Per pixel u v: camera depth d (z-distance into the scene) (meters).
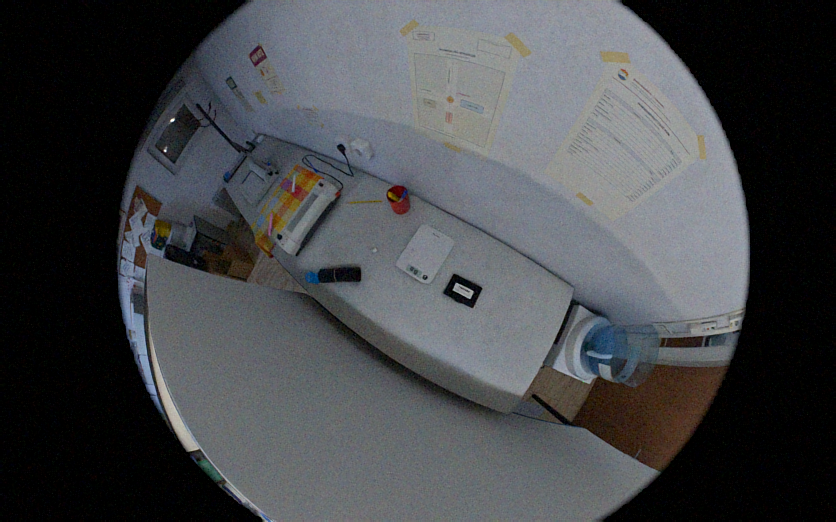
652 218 0.210
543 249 0.597
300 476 0.080
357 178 0.815
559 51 0.112
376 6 0.114
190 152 0.647
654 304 0.354
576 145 0.237
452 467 0.233
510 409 0.534
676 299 0.247
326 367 0.411
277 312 0.481
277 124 0.760
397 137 0.495
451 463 0.247
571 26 0.061
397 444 0.262
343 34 0.185
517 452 0.332
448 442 0.330
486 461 0.275
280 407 0.186
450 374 0.587
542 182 0.367
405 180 0.718
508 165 0.386
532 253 0.667
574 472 0.186
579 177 0.288
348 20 0.146
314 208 0.689
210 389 0.089
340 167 0.841
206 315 0.196
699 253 0.120
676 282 0.225
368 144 0.586
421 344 0.619
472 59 0.196
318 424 0.209
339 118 0.514
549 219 0.456
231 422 0.078
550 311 0.637
